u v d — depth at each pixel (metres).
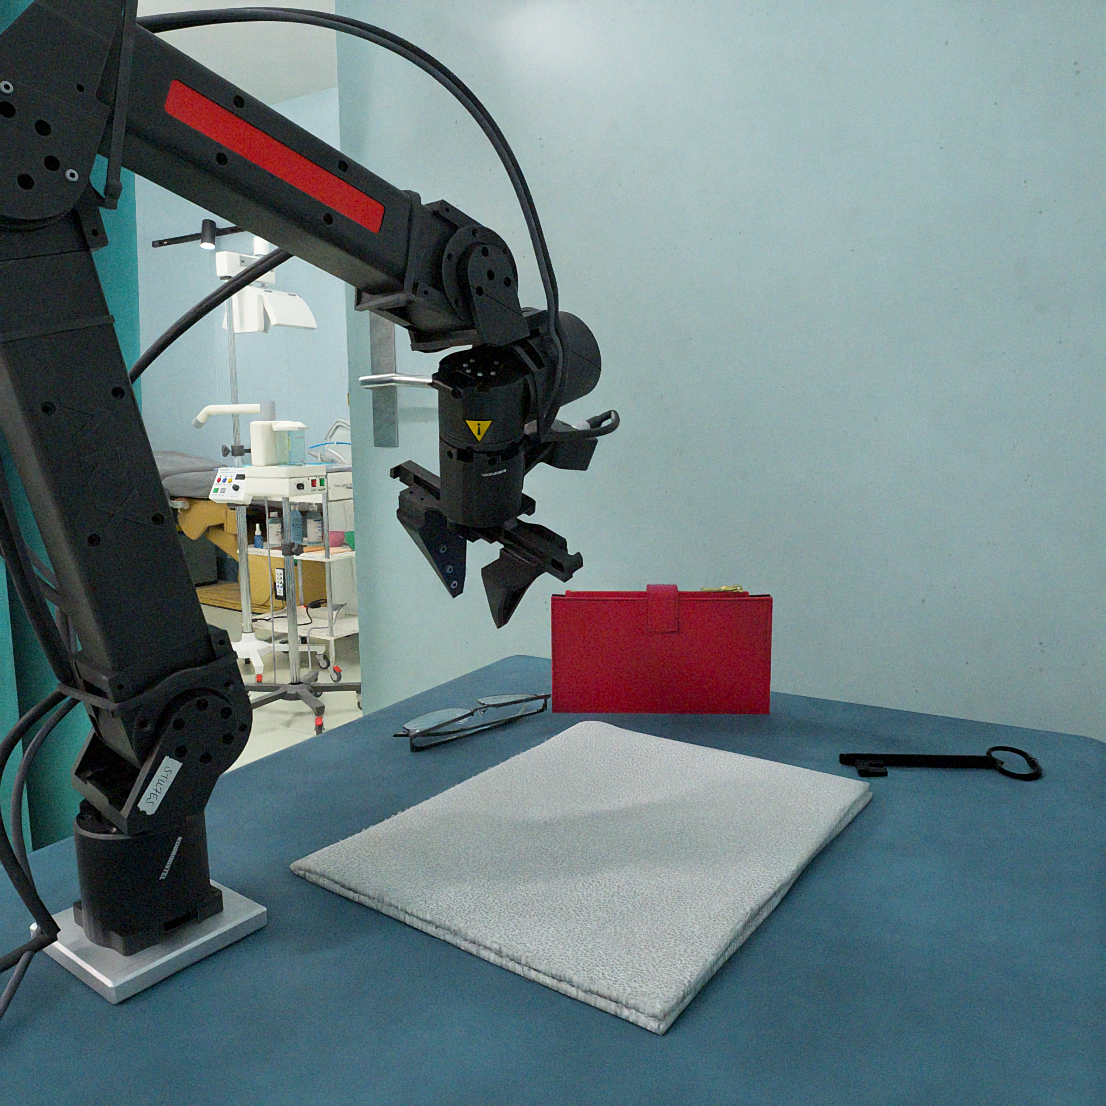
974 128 0.927
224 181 0.425
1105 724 0.952
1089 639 0.947
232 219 0.467
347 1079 0.355
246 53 4.147
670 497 1.121
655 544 1.138
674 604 0.784
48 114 0.352
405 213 0.496
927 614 1.013
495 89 1.144
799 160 1.003
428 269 0.514
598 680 0.800
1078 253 0.904
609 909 0.463
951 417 0.975
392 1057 0.368
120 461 0.400
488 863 0.513
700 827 0.556
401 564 1.304
